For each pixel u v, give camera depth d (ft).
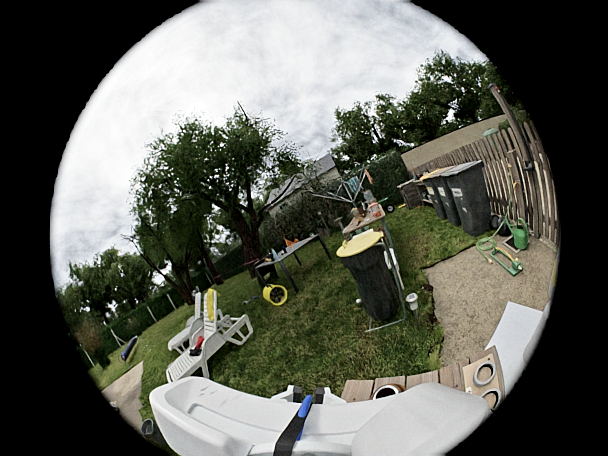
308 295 8.346
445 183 5.079
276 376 3.560
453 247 4.571
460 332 1.832
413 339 2.697
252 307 10.646
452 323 2.215
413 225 9.358
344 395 0.819
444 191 5.362
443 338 2.076
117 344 11.983
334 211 23.575
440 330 2.253
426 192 11.685
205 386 0.206
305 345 4.453
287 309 7.834
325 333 4.675
